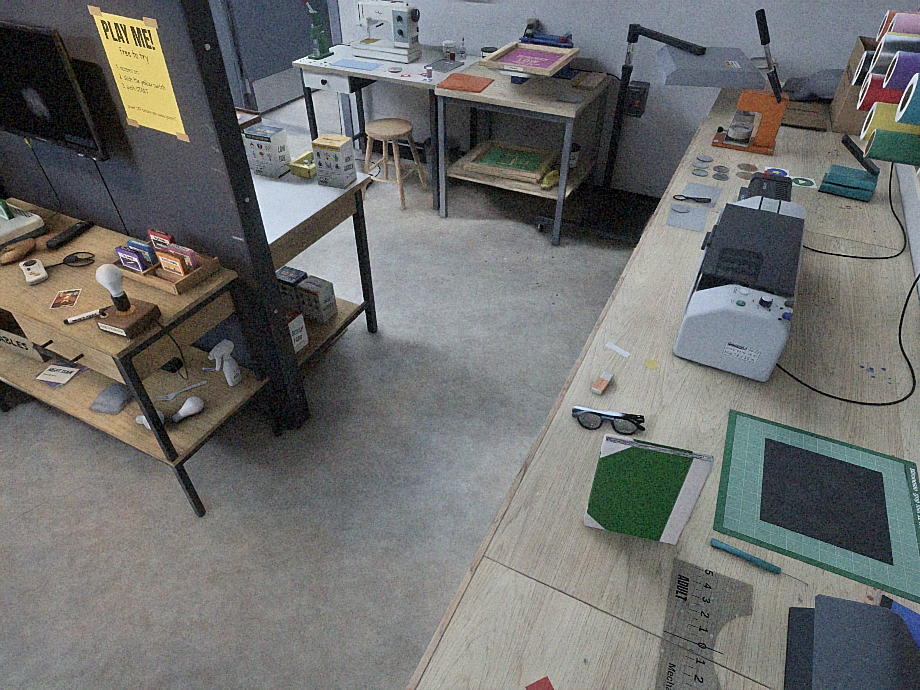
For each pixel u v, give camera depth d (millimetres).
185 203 1734
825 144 2266
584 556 930
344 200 2181
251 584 1758
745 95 2131
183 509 1958
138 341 1499
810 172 2064
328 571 1791
